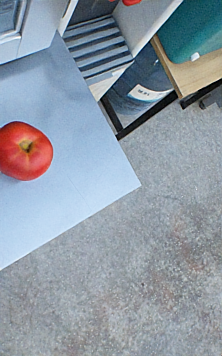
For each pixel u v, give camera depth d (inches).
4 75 16.34
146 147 57.96
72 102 17.52
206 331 58.29
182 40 33.01
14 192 15.88
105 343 51.23
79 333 49.91
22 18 13.21
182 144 60.91
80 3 29.24
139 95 49.37
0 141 13.92
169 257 57.20
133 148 56.97
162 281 56.16
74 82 17.69
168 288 56.44
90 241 52.18
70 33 31.72
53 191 16.59
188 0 30.46
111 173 17.90
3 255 15.37
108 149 18.00
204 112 63.67
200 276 59.13
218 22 29.25
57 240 50.24
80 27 32.19
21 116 16.42
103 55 32.79
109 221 53.77
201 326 58.03
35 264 48.63
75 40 31.83
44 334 48.00
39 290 48.43
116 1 32.13
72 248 50.97
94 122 17.87
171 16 32.84
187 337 56.74
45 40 15.56
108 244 53.26
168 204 58.33
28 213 16.01
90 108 17.87
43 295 48.56
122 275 53.56
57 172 16.78
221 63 38.65
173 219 58.37
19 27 13.69
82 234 51.82
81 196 17.11
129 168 18.35
